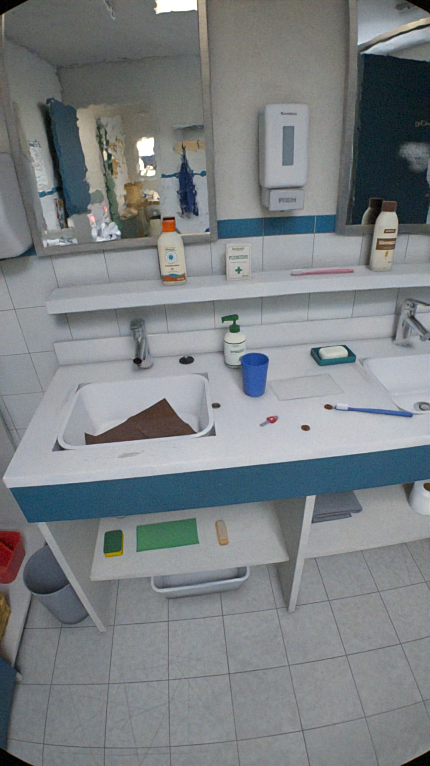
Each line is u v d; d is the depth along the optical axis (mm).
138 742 936
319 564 1422
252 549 1219
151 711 1014
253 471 810
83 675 1104
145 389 1071
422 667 1061
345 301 1145
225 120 853
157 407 1092
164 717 999
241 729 964
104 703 1032
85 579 1107
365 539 1222
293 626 1225
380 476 863
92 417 1053
